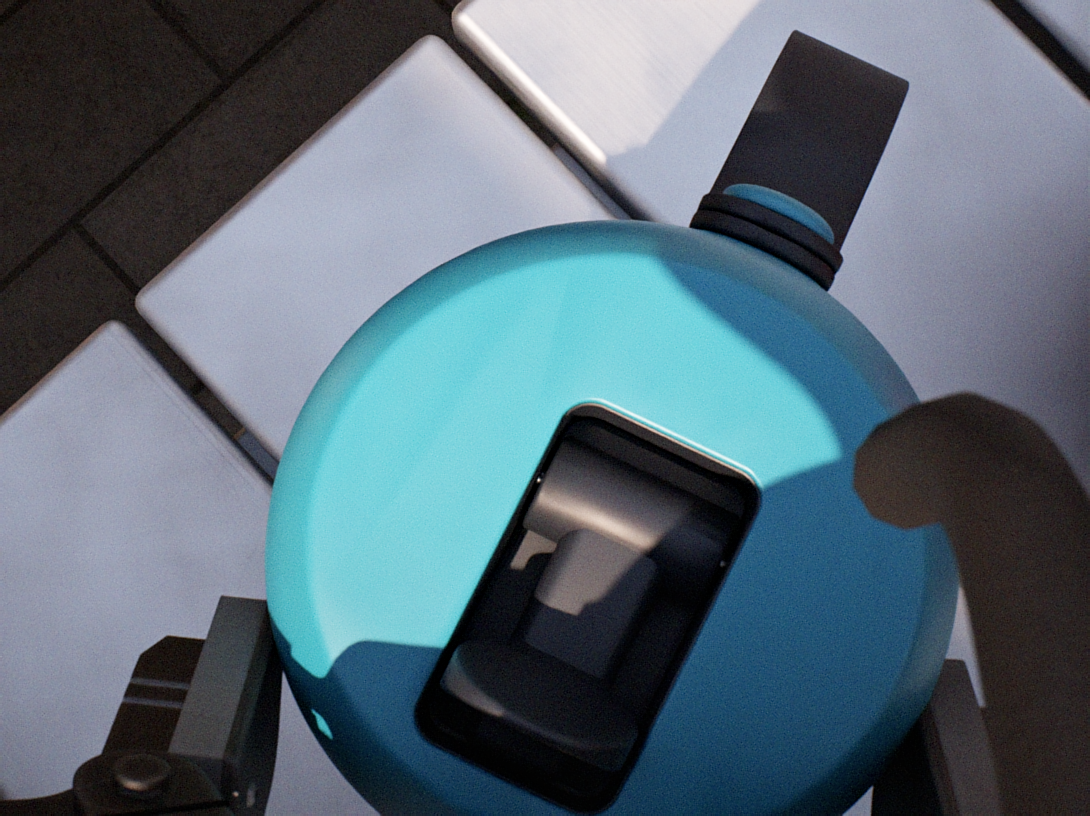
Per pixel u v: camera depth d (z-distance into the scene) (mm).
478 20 421
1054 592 67
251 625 239
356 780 229
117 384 411
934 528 225
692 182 412
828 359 227
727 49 417
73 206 1136
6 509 408
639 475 234
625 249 232
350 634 224
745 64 416
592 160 415
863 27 416
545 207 413
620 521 230
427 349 230
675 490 233
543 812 219
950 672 238
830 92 291
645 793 219
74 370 412
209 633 237
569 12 420
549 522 232
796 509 224
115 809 200
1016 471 73
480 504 226
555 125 417
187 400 411
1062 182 407
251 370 410
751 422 226
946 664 240
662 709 220
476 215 413
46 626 403
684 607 239
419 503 226
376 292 412
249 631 238
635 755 222
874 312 405
